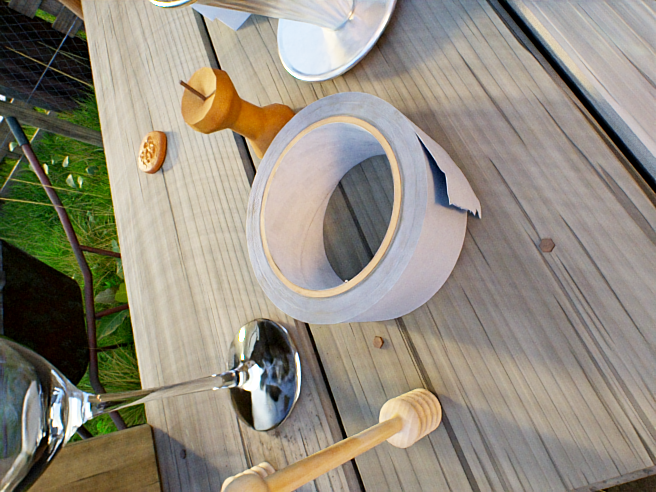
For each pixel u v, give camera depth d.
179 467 0.280
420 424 0.162
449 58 0.204
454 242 0.177
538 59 0.180
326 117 0.184
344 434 0.216
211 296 0.286
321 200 0.231
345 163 0.223
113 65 0.432
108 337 1.973
